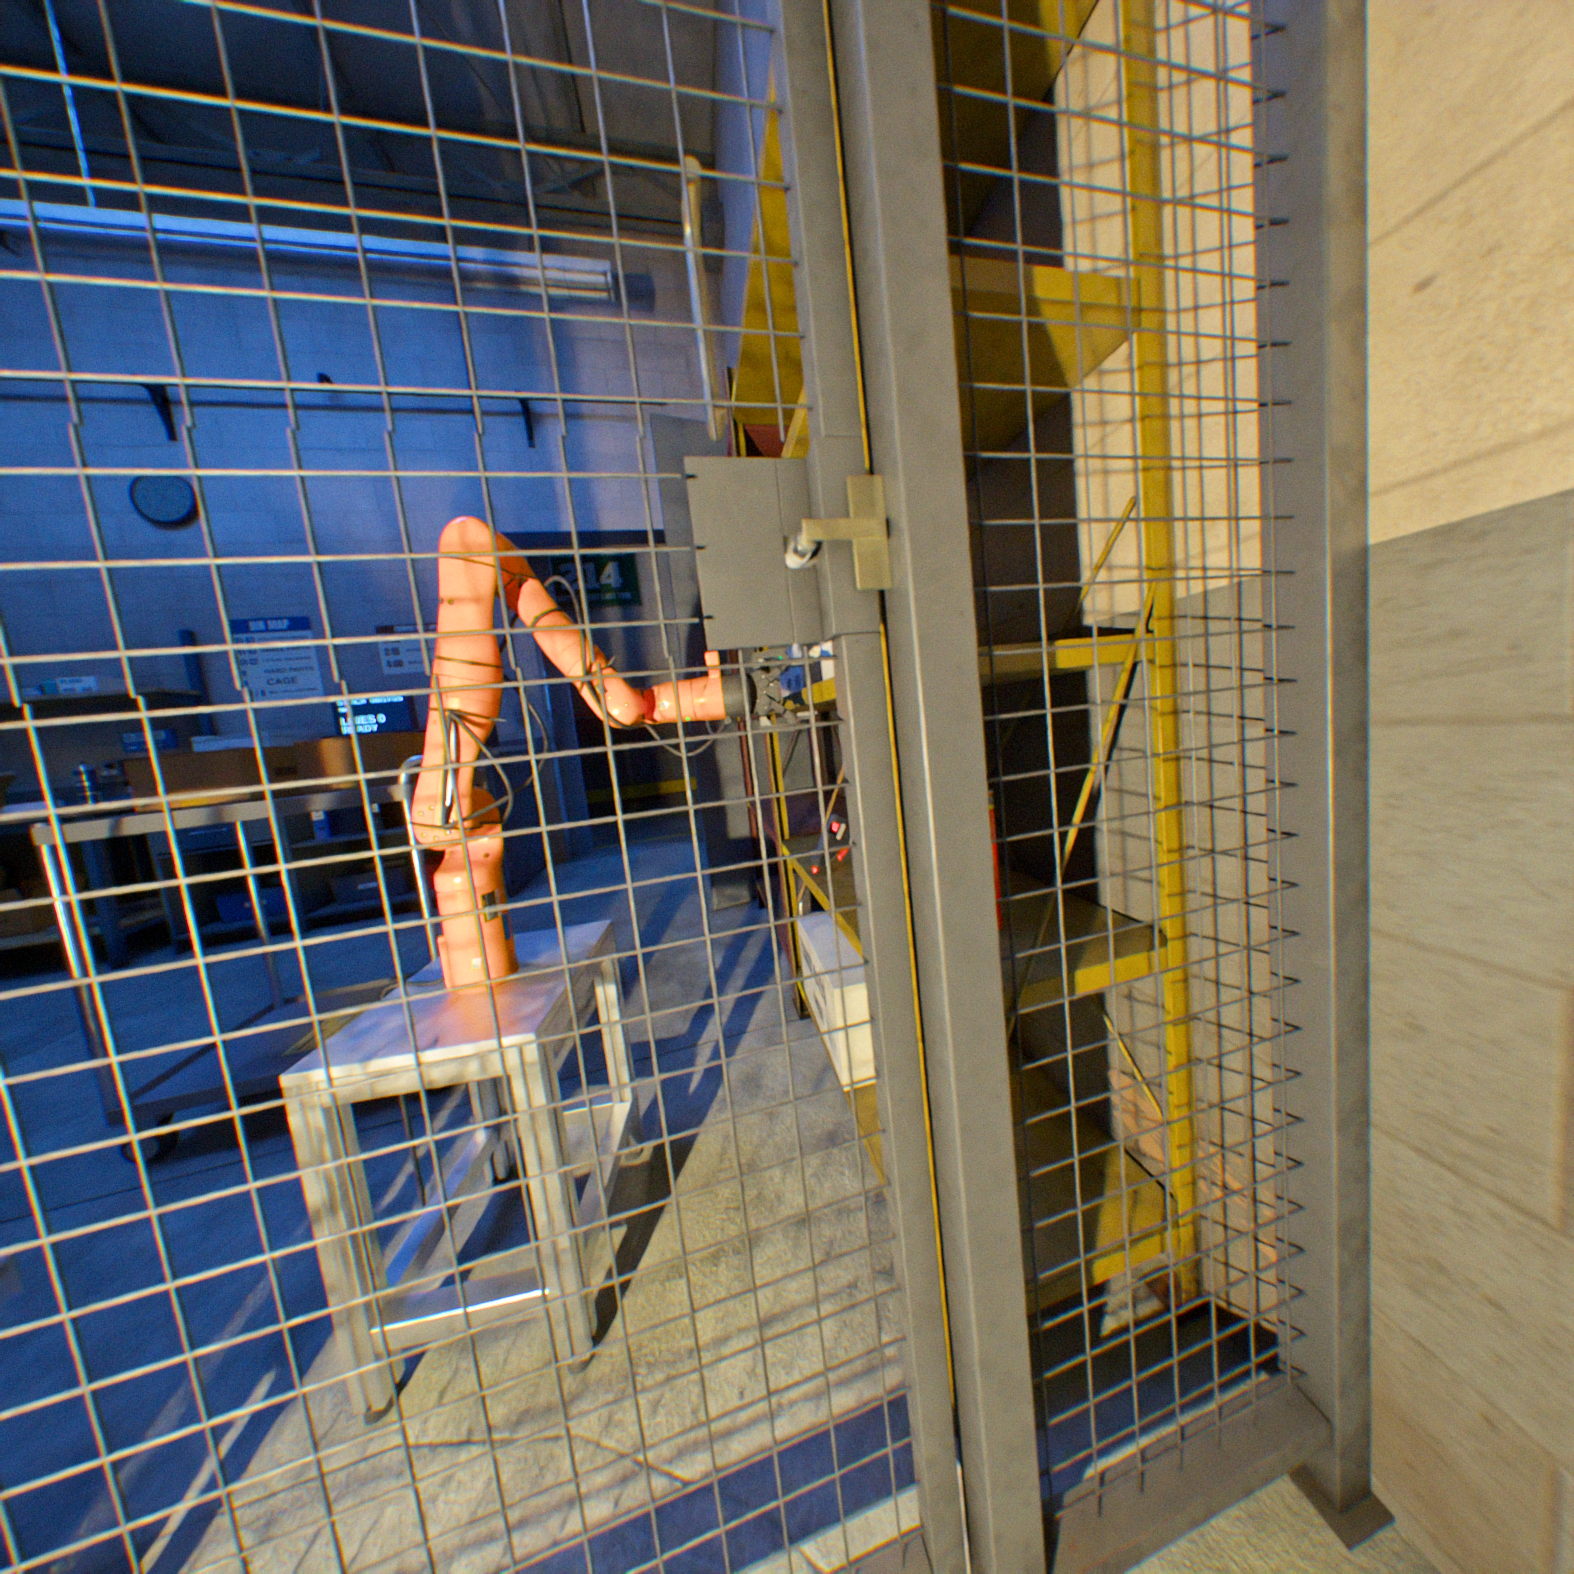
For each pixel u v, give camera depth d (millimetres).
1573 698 315
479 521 661
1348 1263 448
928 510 304
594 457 3349
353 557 274
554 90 2650
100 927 2306
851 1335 648
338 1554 304
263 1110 1220
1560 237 300
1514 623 334
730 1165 921
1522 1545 385
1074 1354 606
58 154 2342
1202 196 483
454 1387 640
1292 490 405
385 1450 588
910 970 358
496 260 2167
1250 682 495
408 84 2564
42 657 246
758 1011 1408
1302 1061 450
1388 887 413
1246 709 502
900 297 292
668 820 4755
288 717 3035
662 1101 335
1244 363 466
